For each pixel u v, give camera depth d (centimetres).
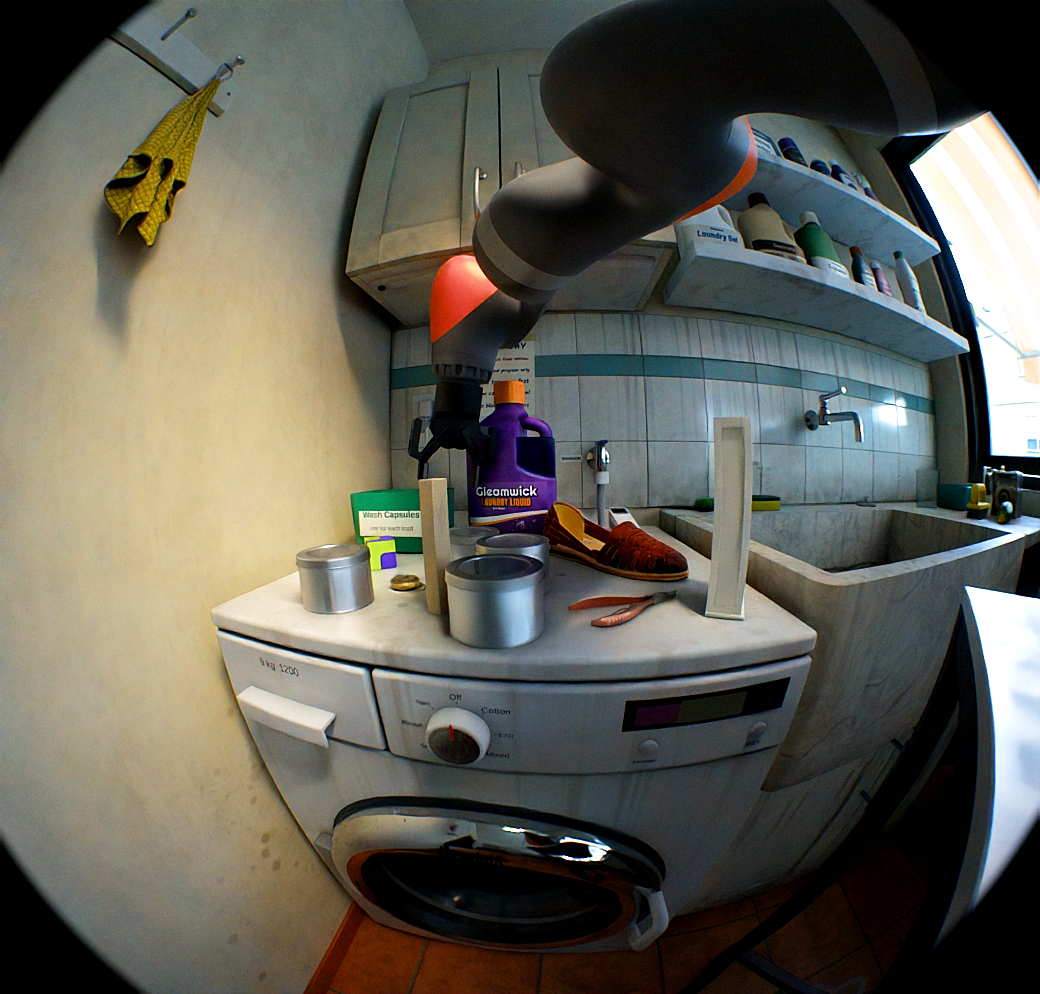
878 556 58.5
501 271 33.4
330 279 54.2
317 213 45.2
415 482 85.3
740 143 13.2
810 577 25.0
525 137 45.0
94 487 16.9
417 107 46.7
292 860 30.2
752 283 54.8
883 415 65.6
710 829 23.6
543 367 78.8
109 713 14.0
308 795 29.8
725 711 21.8
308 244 45.4
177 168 13.0
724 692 21.7
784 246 52.1
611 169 18.4
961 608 11.8
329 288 54.5
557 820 26.3
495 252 31.4
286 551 47.9
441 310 46.3
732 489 25.9
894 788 12.0
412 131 47.8
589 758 23.6
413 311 73.4
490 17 45.4
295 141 32.1
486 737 23.2
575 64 9.8
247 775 30.0
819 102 5.1
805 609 25.1
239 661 27.7
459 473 83.7
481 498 61.6
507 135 45.3
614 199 24.1
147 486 23.7
